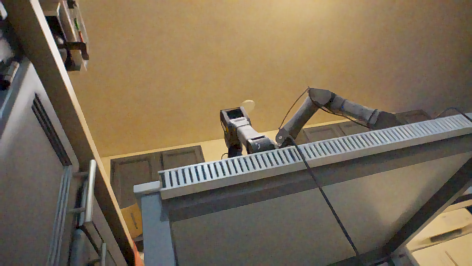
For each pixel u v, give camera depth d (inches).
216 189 22.42
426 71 131.71
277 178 23.70
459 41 124.31
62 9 36.19
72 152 21.04
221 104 107.30
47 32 17.71
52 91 19.79
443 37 119.42
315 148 24.51
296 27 94.27
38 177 15.83
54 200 17.53
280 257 41.31
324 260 49.63
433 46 121.36
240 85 103.85
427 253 65.63
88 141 23.69
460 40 124.06
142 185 21.64
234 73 99.38
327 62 109.10
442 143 28.54
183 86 96.60
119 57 82.90
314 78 112.82
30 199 14.60
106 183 28.06
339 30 100.46
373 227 45.20
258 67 100.77
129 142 106.21
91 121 94.87
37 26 16.82
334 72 113.92
